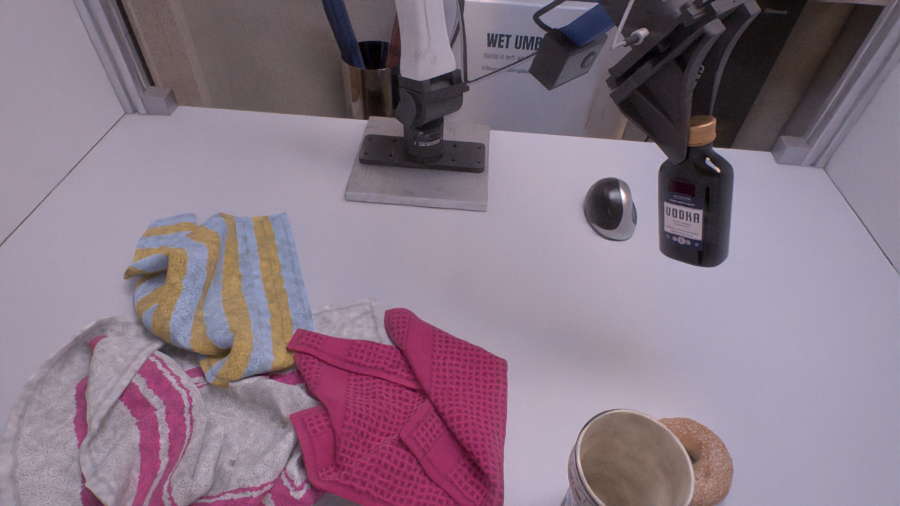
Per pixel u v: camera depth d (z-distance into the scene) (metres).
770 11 1.400
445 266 0.694
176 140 0.859
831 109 0.844
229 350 0.569
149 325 0.569
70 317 0.608
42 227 0.707
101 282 0.646
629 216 0.734
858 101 0.809
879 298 0.694
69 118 0.781
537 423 0.546
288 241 0.706
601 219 0.738
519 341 0.617
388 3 1.595
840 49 1.563
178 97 1.625
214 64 1.709
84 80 0.805
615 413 0.414
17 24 0.680
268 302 0.627
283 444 0.481
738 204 0.817
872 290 0.703
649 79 0.435
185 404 0.507
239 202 0.762
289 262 0.679
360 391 0.547
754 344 0.631
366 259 0.696
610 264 0.712
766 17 1.412
